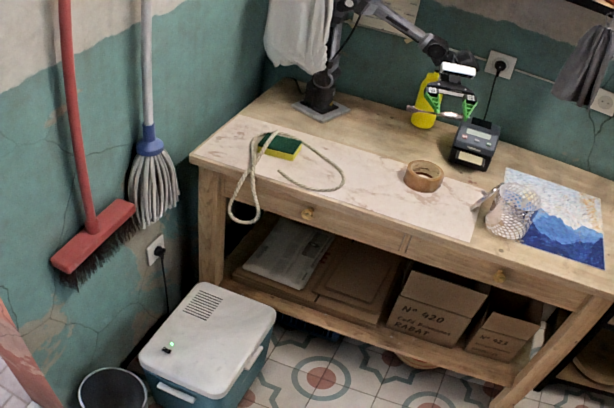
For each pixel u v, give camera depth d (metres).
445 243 1.307
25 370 1.315
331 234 2.051
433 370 1.911
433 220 1.341
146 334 1.826
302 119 1.651
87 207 1.149
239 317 1.613
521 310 1.820
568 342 1.390
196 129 1.604
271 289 1.825
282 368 1.852
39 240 1.083
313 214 1.431
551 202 1.475
